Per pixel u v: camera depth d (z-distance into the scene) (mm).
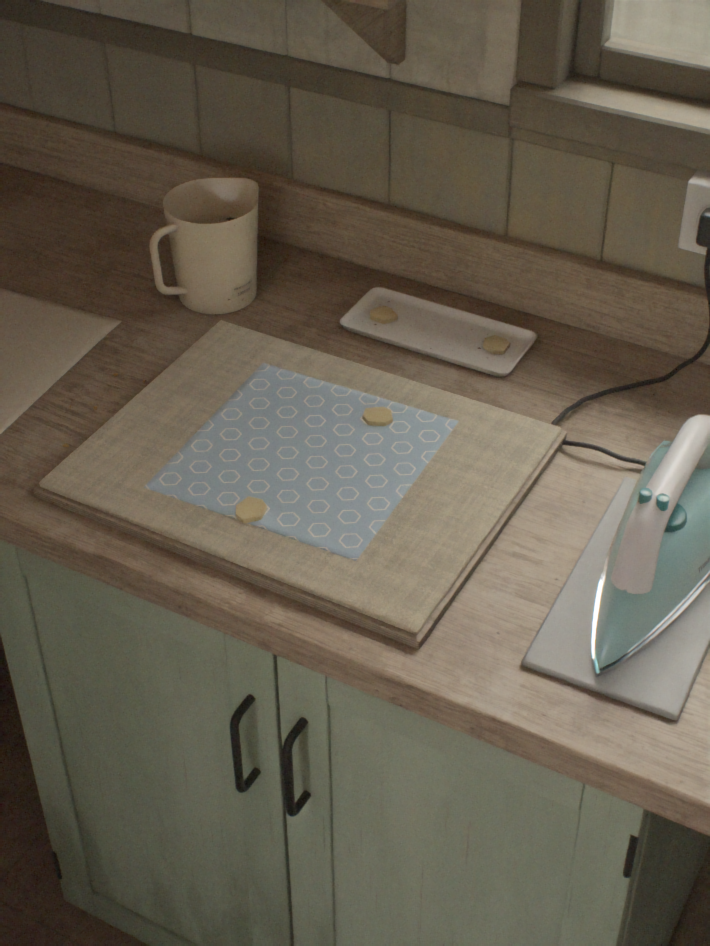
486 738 1262
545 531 1431
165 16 1790
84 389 1626
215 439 1516
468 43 1597
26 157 2033
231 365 1623
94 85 1918
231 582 1375
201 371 1615
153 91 1872
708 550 1332
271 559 1371
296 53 1723
